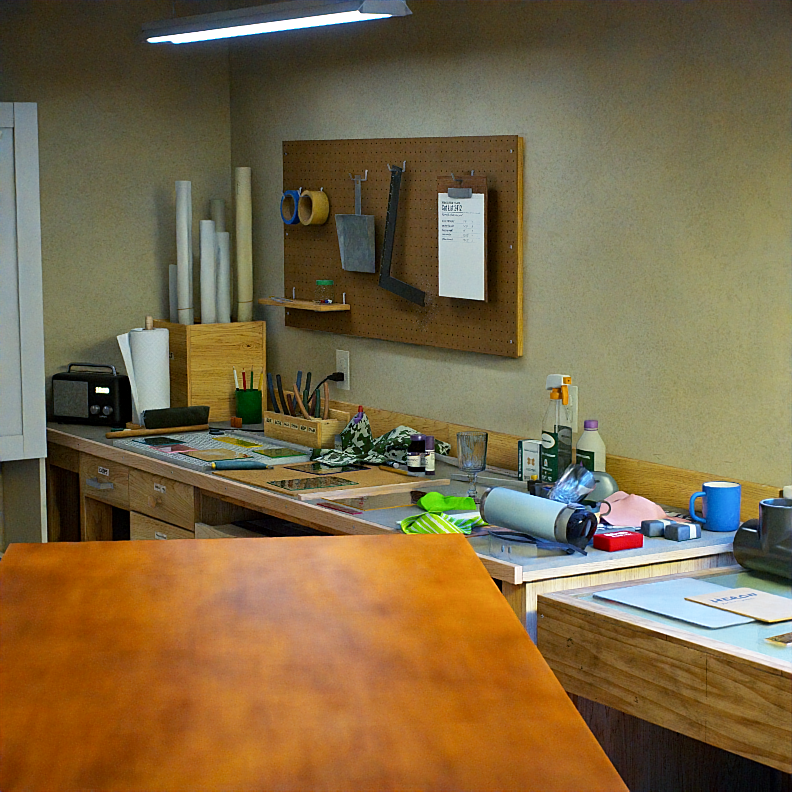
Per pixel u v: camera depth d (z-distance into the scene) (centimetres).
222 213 617.5
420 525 416.6
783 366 418.7
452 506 447.7
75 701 143.4
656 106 448.4
